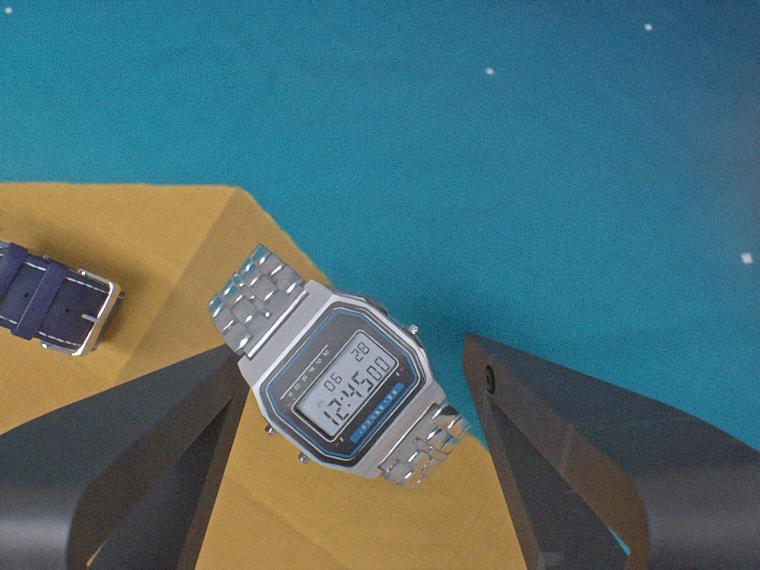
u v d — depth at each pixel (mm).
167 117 282
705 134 287
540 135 285
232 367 127
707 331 270
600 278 273
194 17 292
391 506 253
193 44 289
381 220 276
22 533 67
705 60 294
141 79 285
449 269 272
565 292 272
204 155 279
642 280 273
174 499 110
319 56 290
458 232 275
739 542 69
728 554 69
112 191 275
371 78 288
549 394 100
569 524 107
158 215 274
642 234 277
